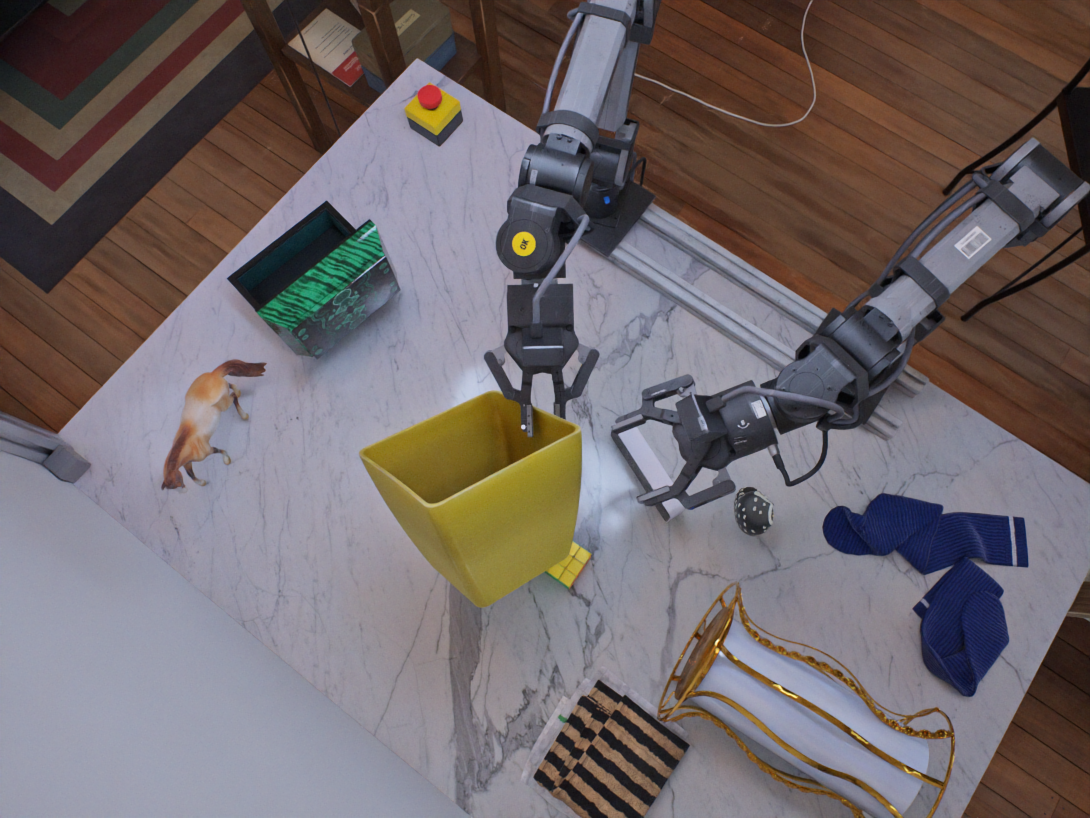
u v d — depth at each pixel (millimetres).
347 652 1084
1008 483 1162
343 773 842
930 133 2326
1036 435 2049
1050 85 2382
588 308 1242
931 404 1198
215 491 1150
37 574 752
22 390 2065
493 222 1286
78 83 2352
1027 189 795
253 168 2273
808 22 2445
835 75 2389
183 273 2170
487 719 1059
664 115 2337
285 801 680
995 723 1062
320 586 1110
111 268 2174
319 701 1023
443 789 1033
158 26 2418
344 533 1133
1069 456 2032
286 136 2306
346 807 762
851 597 1111
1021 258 2204
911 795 894
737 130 2323
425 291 1248
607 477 1161
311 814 693
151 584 977
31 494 966
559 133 810
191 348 1217
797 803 1031
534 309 753
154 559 1090
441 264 1263
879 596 1112
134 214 2225
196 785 597
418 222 1285
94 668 656
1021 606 1109
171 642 840
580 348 866
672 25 2437
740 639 952
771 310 1243
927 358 2111
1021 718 1840
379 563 1121
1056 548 1134
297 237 1221
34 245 2188
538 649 1087
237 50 2392
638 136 2314
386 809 833
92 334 2114
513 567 831
